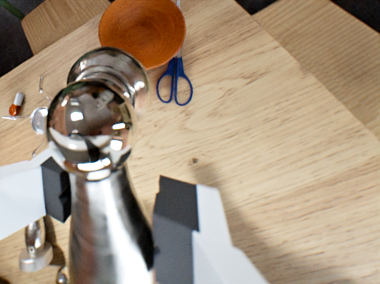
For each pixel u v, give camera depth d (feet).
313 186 0.571
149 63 0.786
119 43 0.914
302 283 0.524
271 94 0.676
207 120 0.733
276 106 0.662
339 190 0.547
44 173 0.185
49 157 0.202
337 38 1.289
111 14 0.885
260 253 0.576
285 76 0.674
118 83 0.176
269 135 0.648
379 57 1.178
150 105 0.829
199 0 0.866
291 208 0.577
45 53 1.115
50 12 2.377
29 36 2.401
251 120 0.679
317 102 0.621
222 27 0.800
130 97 0.186
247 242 0.595
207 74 0.776
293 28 1.406
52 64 1.077
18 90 1.118
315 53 1.316
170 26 0.802
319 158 0.583
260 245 0.581
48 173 0.181
